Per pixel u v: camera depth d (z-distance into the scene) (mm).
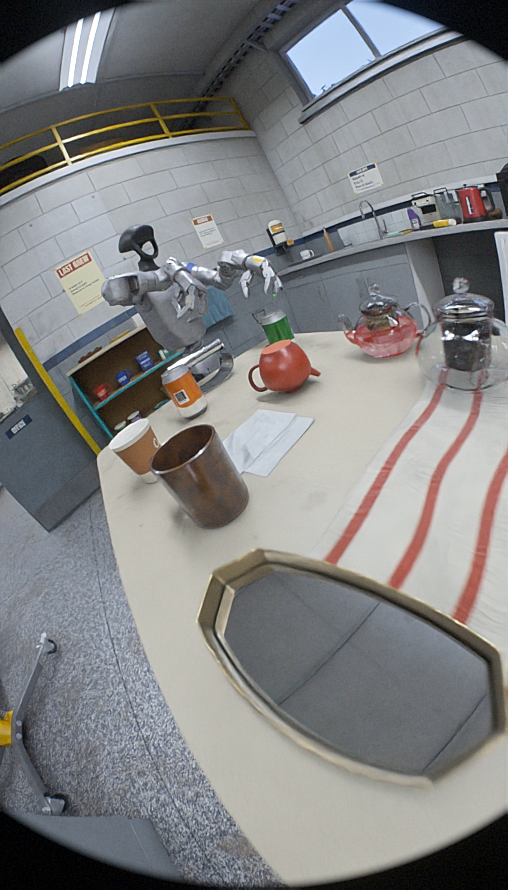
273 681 150
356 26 579
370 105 1096
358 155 1509
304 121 1507
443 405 309
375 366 470
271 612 197
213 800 382
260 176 2100
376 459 293
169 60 1143
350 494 271
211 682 168
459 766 54
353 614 169
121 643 972
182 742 566
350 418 377
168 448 325
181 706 155
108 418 1999
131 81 1262
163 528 350
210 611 209
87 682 825
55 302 1578
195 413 603
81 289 1655
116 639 996
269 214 2278
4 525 2805
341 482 292
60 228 1419
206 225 2007
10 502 3499
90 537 1763
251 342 2544
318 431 385
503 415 249
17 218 1208
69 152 1923
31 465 1927
